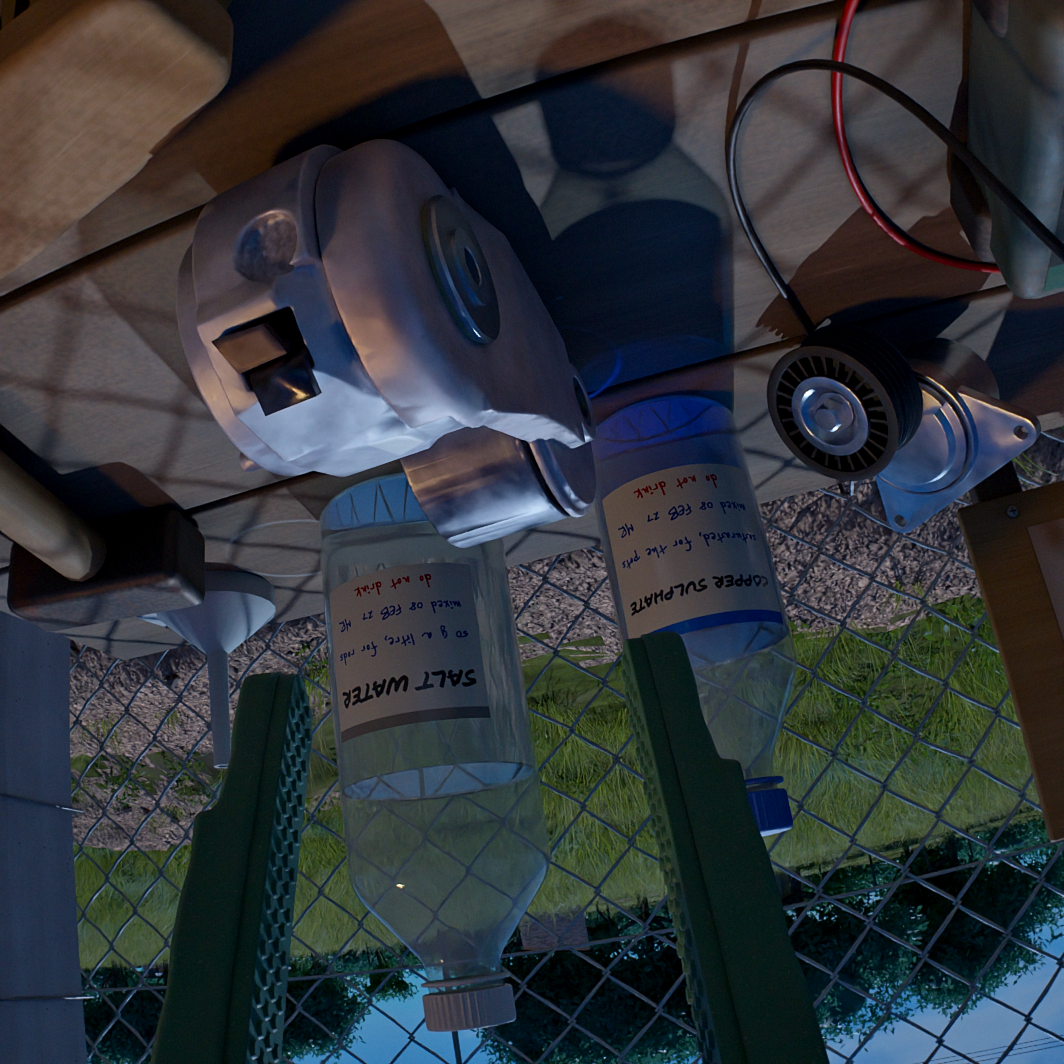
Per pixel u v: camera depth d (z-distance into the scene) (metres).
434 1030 0.369
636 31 0.234
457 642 0.406
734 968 0.123
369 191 0.217
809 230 0.321
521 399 0.263
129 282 0.293
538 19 0.227
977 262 0.348
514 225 0.300
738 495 0.395
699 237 0.318
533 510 0.319
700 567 0.376
